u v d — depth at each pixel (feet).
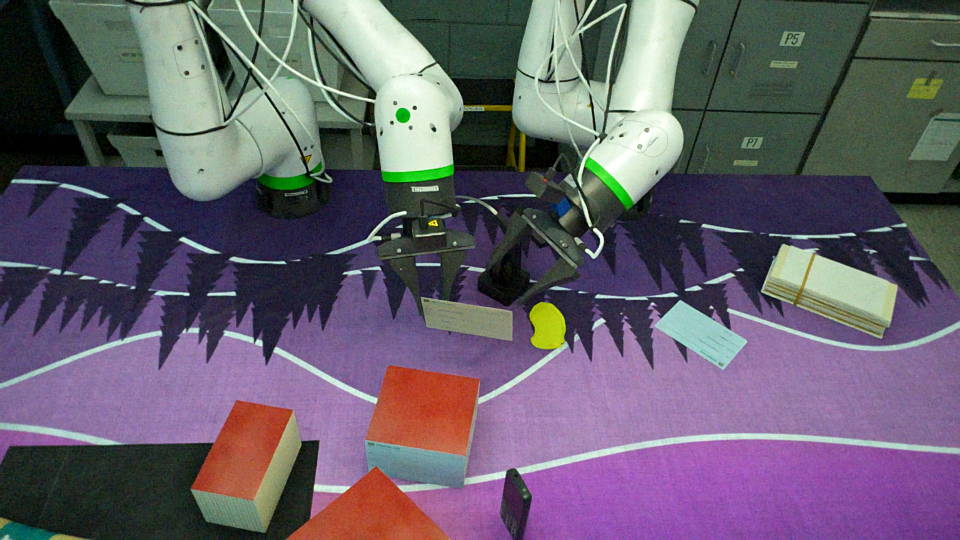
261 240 4.465
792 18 6.940
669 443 3.572
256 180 4.598
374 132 3.253
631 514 3.285
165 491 3.224
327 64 6.563
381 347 3.906
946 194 9.253
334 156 8.480
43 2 7.683
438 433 3.193
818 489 3.435
